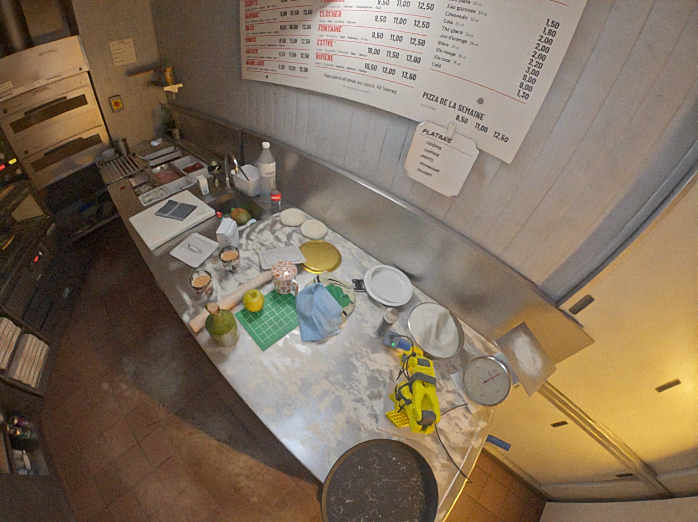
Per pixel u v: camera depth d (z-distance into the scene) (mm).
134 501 914
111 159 1558
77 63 970
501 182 564
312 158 997
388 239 937
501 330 751
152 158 1674
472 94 480
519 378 504
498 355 612
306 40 685
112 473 982
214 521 938
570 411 644
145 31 1225
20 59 675
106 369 1388
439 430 606
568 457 747
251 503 1031
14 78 713
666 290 298
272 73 877
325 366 722
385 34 521
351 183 913
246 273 931
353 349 766
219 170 1274
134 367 1438
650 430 396
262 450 1232
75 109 1252
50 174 1390
